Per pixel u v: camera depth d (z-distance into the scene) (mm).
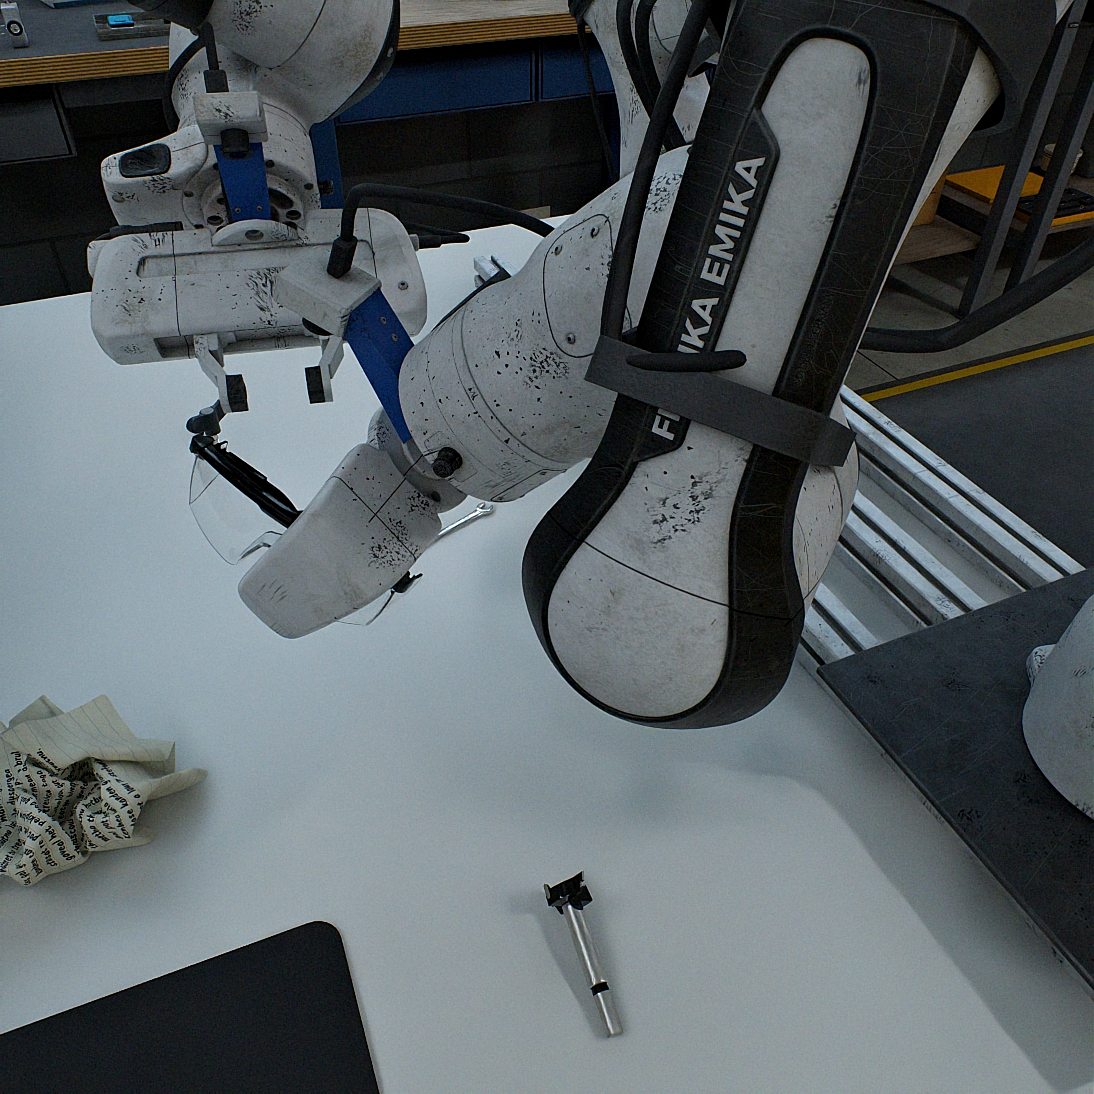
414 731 661
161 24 1544
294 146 589
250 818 606
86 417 969
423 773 634
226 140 513
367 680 697
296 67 572
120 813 559
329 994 517
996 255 2573
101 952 538
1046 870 532
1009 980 530
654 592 285
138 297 549
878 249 237
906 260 2507
